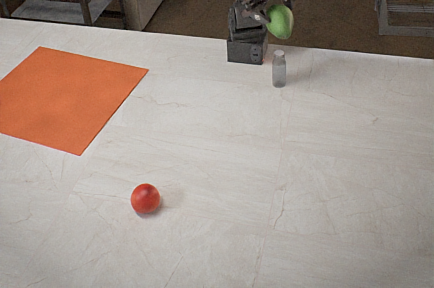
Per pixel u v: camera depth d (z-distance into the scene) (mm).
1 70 1480
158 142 1215
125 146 1210
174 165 1154
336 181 1094
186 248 984
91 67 1464
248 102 1313
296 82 1367
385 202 1045
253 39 1413
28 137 1247
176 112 1296
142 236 1010
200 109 1301
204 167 1145
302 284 913
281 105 1297
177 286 923
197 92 1355
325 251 963
